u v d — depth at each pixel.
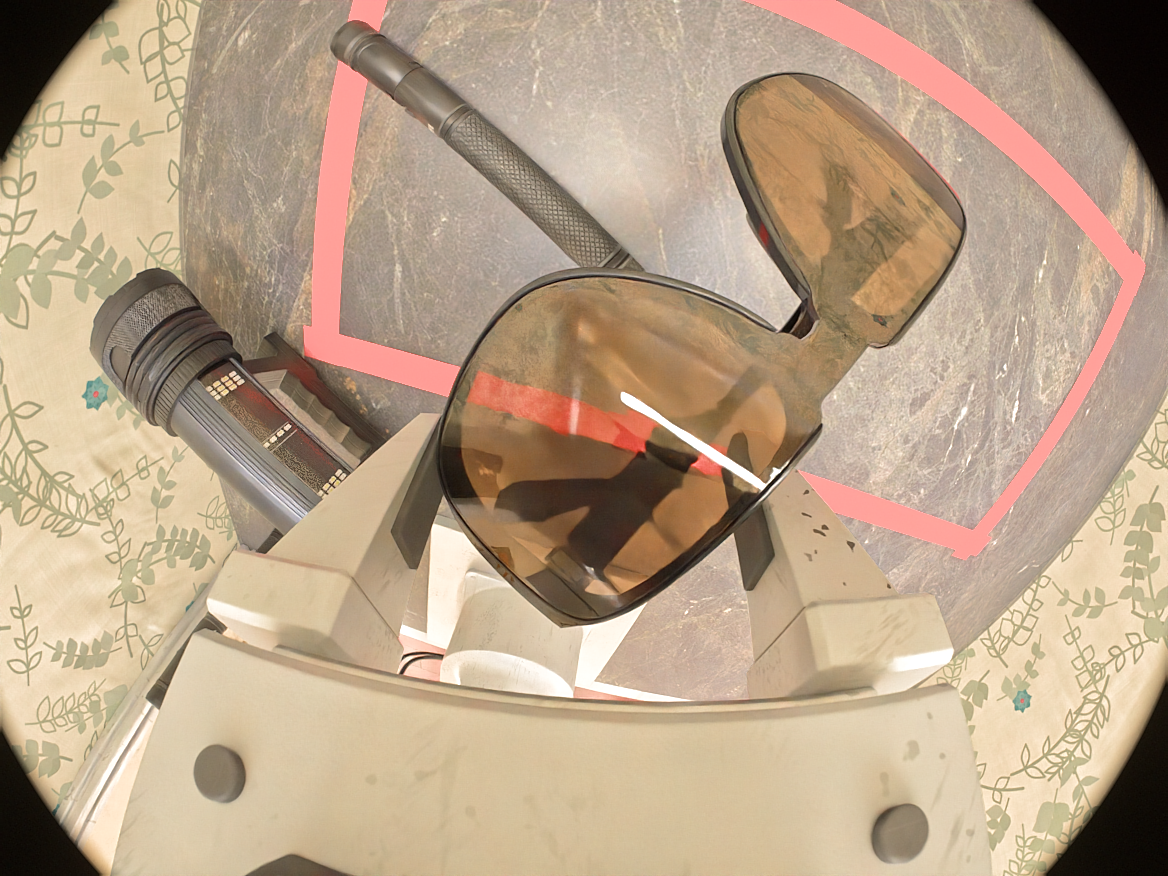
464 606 0.402
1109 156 0.120
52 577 0.187
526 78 0.196
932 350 0.240
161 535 0.325
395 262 0.265
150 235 0.228
